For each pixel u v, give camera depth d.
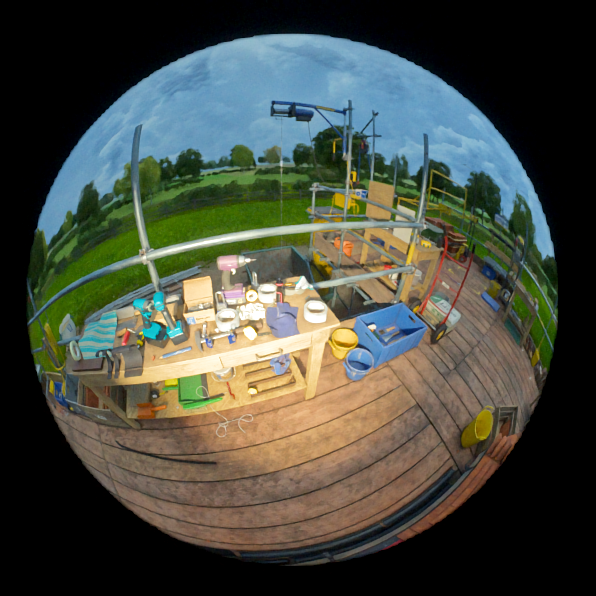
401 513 0.493
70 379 0.888
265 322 0.955
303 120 1.765
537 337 3.551
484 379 1.322
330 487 0.871
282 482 0.914
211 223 13.635
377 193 2.006
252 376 1.356
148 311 0.680
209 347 0.819
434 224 3.947
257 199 20.607
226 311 0.948
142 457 0.826
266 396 1.236
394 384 1.503
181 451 0.998
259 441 1.159
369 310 5.623
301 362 1.723
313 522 0.618
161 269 8.136
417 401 1.340
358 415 1.312
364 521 0.547
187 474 0.851
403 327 1.960
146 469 0.742
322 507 0.735
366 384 1.528
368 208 2.232
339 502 0.757
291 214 15.158
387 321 2.006
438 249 1.873
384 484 0.818
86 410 0.728
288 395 1.468
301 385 1.309
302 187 21.249
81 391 0.843
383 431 1.180
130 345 0.633
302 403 1.414
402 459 0.958
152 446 0.952
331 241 3.423
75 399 0.820
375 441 1.125
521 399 0.679
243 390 1.263
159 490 0.613
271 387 1.292
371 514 0.599
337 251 3.058
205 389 1.237
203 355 0.785
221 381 1.306
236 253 9.225
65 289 0.653
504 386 1.103
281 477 0.945
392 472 0.888
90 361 0.616
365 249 2.660
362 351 1.599
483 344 1.718
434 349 1.769
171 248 0.935
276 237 10.845
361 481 0.879
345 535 0.437
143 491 0.495
